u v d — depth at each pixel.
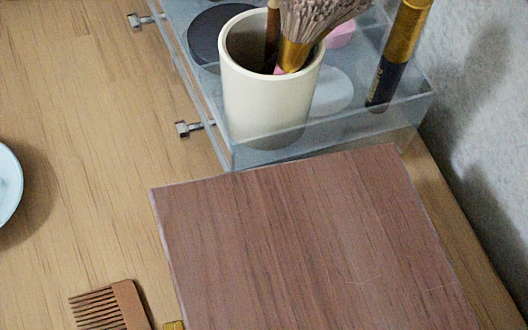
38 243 0.473
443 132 0.527
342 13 0.332
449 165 0.536
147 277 0.464
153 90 0.532
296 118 0.414
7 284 0.459
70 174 0.498
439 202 0.495
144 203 0.489
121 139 0.512
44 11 0.565
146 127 0.517
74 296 0.453
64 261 0.467
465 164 0.510
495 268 0.519
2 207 0.477
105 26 0.559
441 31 0.477
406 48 0.389
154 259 0.470
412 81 0.550
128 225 0.481
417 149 0.514
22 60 0.542
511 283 0.502
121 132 0.515
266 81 0.362
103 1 0.571
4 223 0.458
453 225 0.487
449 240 0.481
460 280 0.468
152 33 0.557
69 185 0.494
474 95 0.463
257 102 0.386
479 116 0.466
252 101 0.387
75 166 0.501
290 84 0.368
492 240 0.509
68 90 0.530
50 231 0.477
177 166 0.503
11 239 0.474
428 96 0.531
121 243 0.474
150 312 0.453
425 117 0.549
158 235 0.478
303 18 0.310
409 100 0.568
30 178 0.495
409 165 0.508
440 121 0.526
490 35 0.420
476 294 0.464
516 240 0.474
